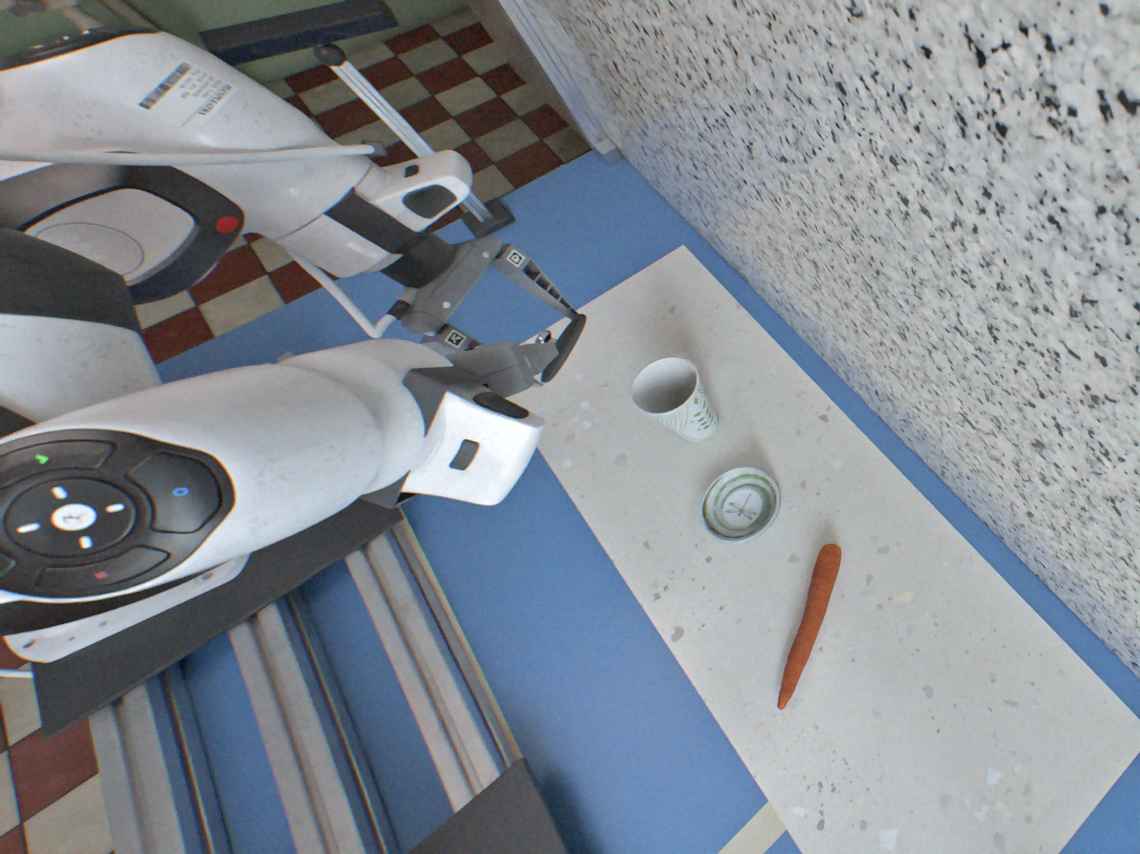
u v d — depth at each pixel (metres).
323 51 0.835
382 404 0.382
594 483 0.851
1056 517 0.584
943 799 0.667
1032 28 0.243
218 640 0.768
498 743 0.689
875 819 0.659
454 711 0.684
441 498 0.847
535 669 0.739
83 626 0.728
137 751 0.680
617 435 0.886
